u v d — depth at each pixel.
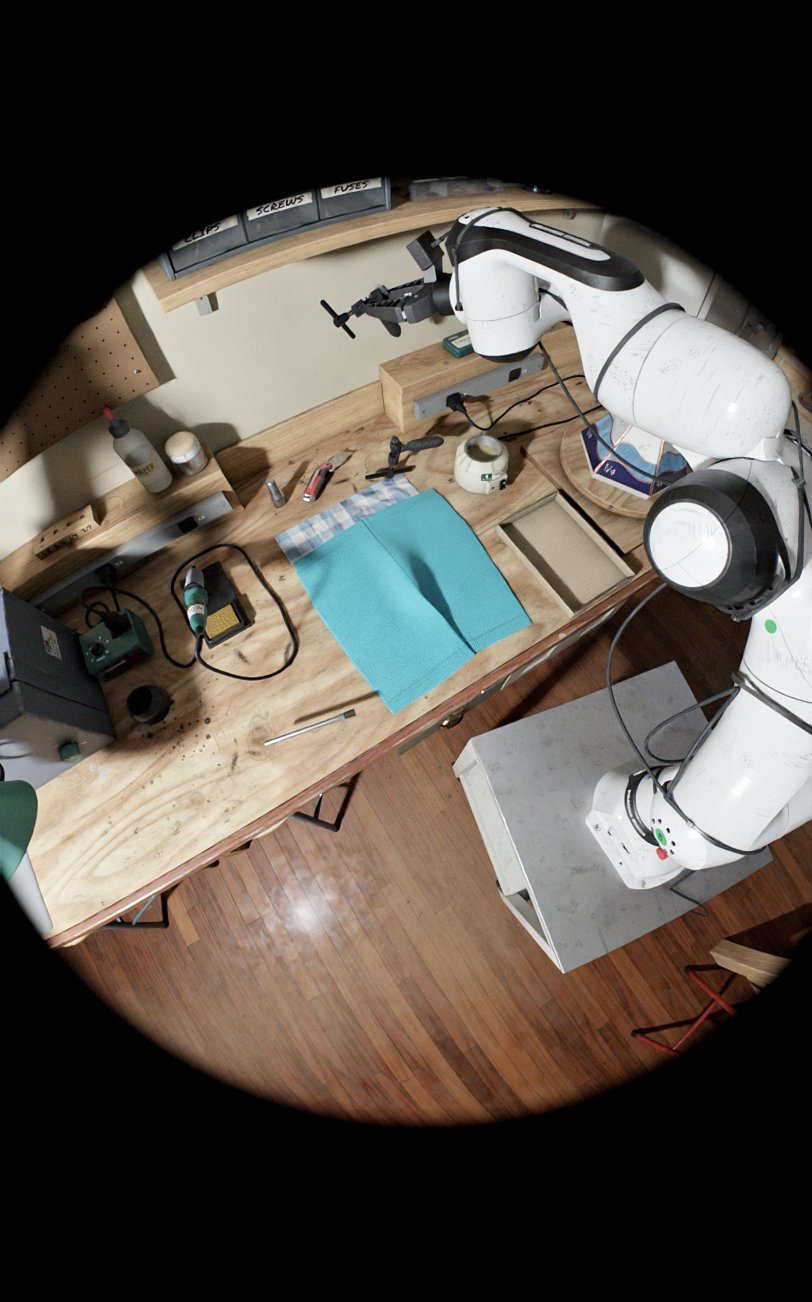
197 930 1.290
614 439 0.782
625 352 0.328
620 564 0.800
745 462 0.301
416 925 1.307
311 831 1.414
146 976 1.224
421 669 0.735
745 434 0.289
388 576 0.792
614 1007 1.201
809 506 0.291
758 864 0.713
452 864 1.376
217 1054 1.136
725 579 0.293
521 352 0.491
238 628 0.754
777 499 0.279
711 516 0.282
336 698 0.721
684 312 0.313
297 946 1.281
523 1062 1.145
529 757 0.794
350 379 0.854
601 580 0.799
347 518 0.855
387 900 1.336
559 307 0.472
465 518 0.857
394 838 1.406
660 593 1.740
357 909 1.325
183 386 0.671
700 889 0.702
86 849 0.626
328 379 0.825
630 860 0.701
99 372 0.545
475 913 1.320
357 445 0.932
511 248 0.361
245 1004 1.209
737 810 0.381
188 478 0.745
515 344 0.480
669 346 0.300
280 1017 1.197
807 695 0.308
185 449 0.696
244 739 0.696
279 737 0.651
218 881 1.350
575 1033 1.175
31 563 0.685
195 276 0.409
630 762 0.788
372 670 0.735
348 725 0.705
